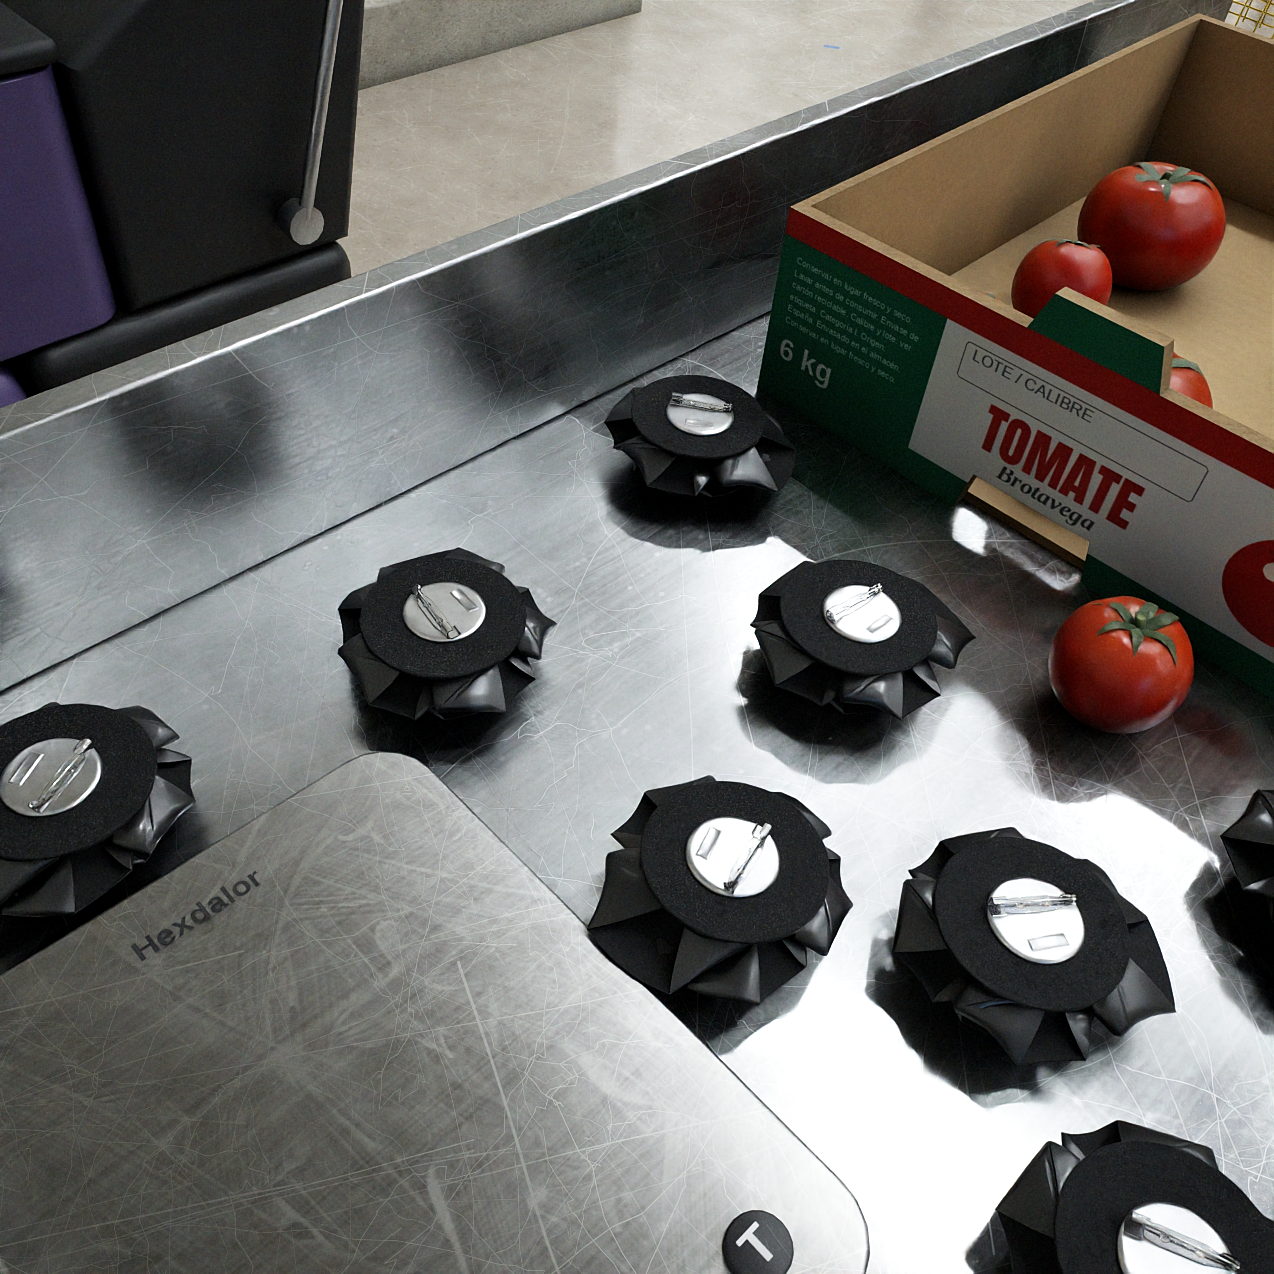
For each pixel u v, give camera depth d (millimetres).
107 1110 316
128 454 408
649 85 2991
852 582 460
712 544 513
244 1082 324
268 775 414
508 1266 299
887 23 3407
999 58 657
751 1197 314
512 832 406
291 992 343
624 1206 310
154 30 1125
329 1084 326
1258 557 451
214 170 1249
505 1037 339
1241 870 400
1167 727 462
